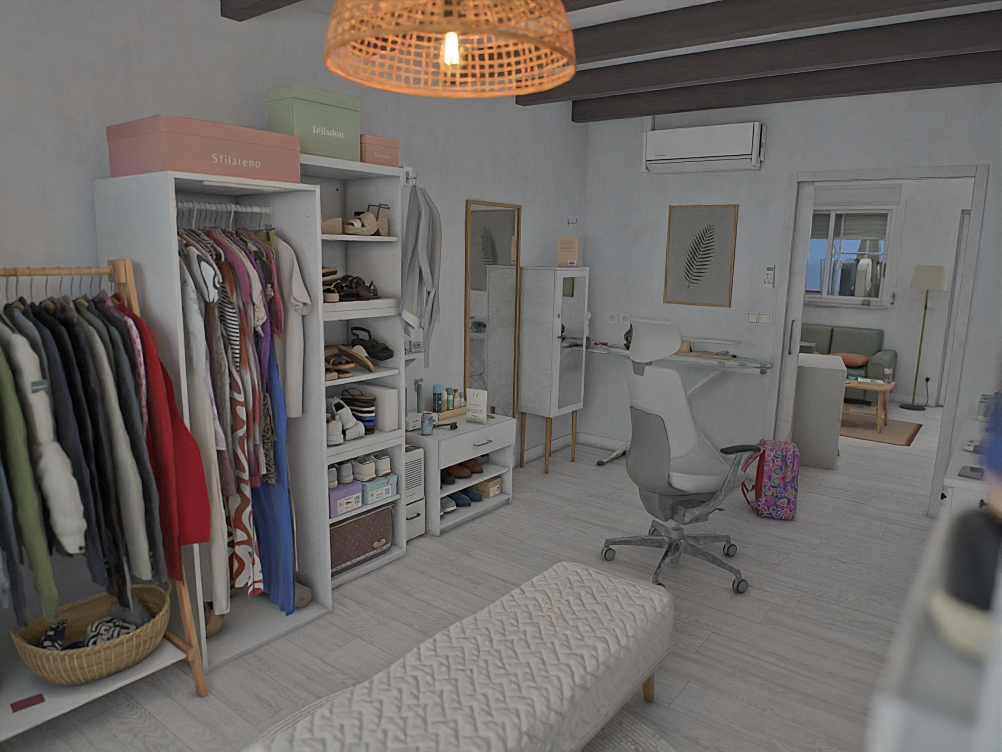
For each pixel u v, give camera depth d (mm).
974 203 3801
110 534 2044
